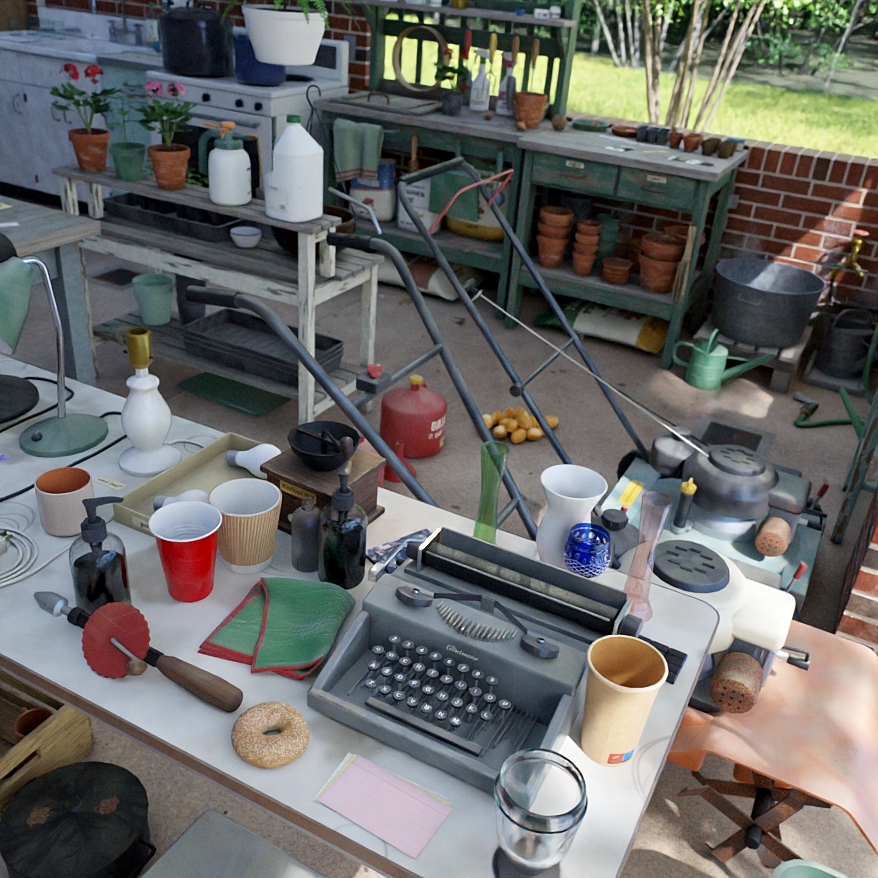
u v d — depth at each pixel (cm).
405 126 413.7
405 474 176.0
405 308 436.3
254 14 258.4
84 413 168.4
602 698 99.0
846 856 182.8
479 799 98.7
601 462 317.7
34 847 157.8
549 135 392.0
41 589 123.9
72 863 156.3
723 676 161.9
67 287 256.4
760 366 405.3
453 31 434.0
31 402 167.6
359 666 113.7
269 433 318.6
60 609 113.8
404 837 93.7
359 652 114.5
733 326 381.4
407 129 413.8
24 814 163.5
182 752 101.5
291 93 425.2
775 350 377.4
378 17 443.2
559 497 123.0
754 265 403.3
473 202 409.4
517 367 384.5
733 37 2448.2
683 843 182.7
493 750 103.4
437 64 438.5
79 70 481.4
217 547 135.2
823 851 183.5
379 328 411.6
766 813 165.5
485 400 354.3
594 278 398.9
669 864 178.2
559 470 129.8
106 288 430.7
